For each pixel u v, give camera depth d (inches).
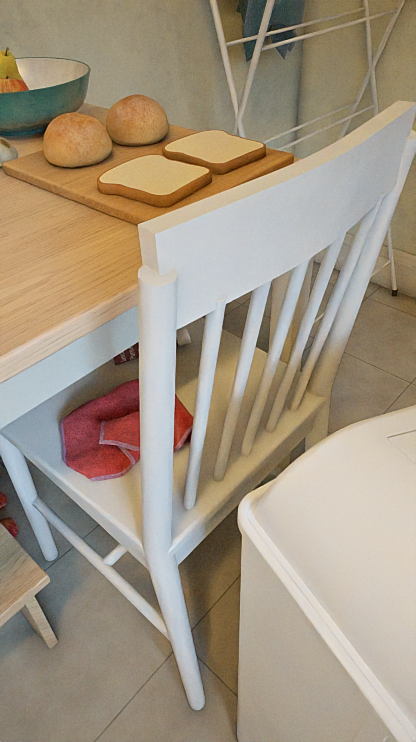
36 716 34.32
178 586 25.56
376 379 57.63
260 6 47.86
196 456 21.20
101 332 20.72
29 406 19.57
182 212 13.00
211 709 34.27
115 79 46.28
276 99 63.85
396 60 57.16
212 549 42.77
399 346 61.85
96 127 26.28
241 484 26.37
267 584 17.18
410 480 14.57
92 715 34.24
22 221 23.61
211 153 26.30
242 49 56.12
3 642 37.86
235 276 14.86
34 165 27.18
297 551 15.44
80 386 31.73
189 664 30.17
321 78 63.77
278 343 20.97
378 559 13.53
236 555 42.31
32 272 20.15
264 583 17.41
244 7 47.17
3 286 19.43
